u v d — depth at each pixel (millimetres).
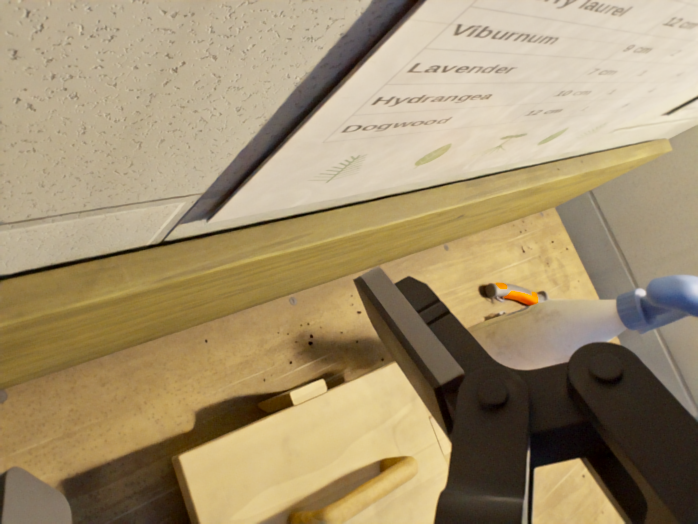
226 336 500
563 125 403
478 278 745
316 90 193
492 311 737
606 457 101
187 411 456
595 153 624
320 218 347
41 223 206
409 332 110
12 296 231
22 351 288
